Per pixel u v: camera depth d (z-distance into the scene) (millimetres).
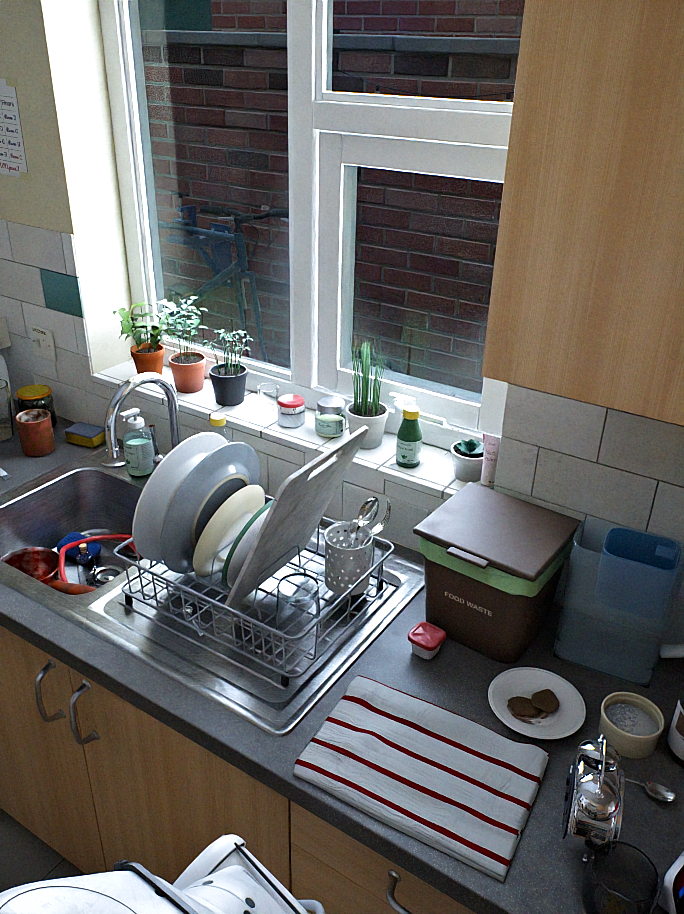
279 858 1262
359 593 1438
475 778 1107
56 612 1411
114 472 1863
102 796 1554
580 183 861
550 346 953
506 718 1192
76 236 1834
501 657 1312
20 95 1746
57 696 1491
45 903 392
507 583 1222
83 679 1403
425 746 1155
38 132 1760
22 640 1481
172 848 1468
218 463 1374
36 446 1910
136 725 1359
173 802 1394
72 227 1821
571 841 959
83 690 1391
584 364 938
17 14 1656
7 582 1481
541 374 974
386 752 1144
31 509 1789
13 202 1904
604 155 836
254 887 554
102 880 427
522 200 903
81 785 1591
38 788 1728
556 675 1271
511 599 1240
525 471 1391
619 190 841
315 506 1364
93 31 1724
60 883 412
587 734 1189
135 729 1367
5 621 1415
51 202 1827
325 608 1444
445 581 1312
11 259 1984
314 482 1254
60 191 1795
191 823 1386
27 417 1944
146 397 1899
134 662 1305
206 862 601
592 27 796
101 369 2010
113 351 2027
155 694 1243
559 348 947
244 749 1150
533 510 1351
